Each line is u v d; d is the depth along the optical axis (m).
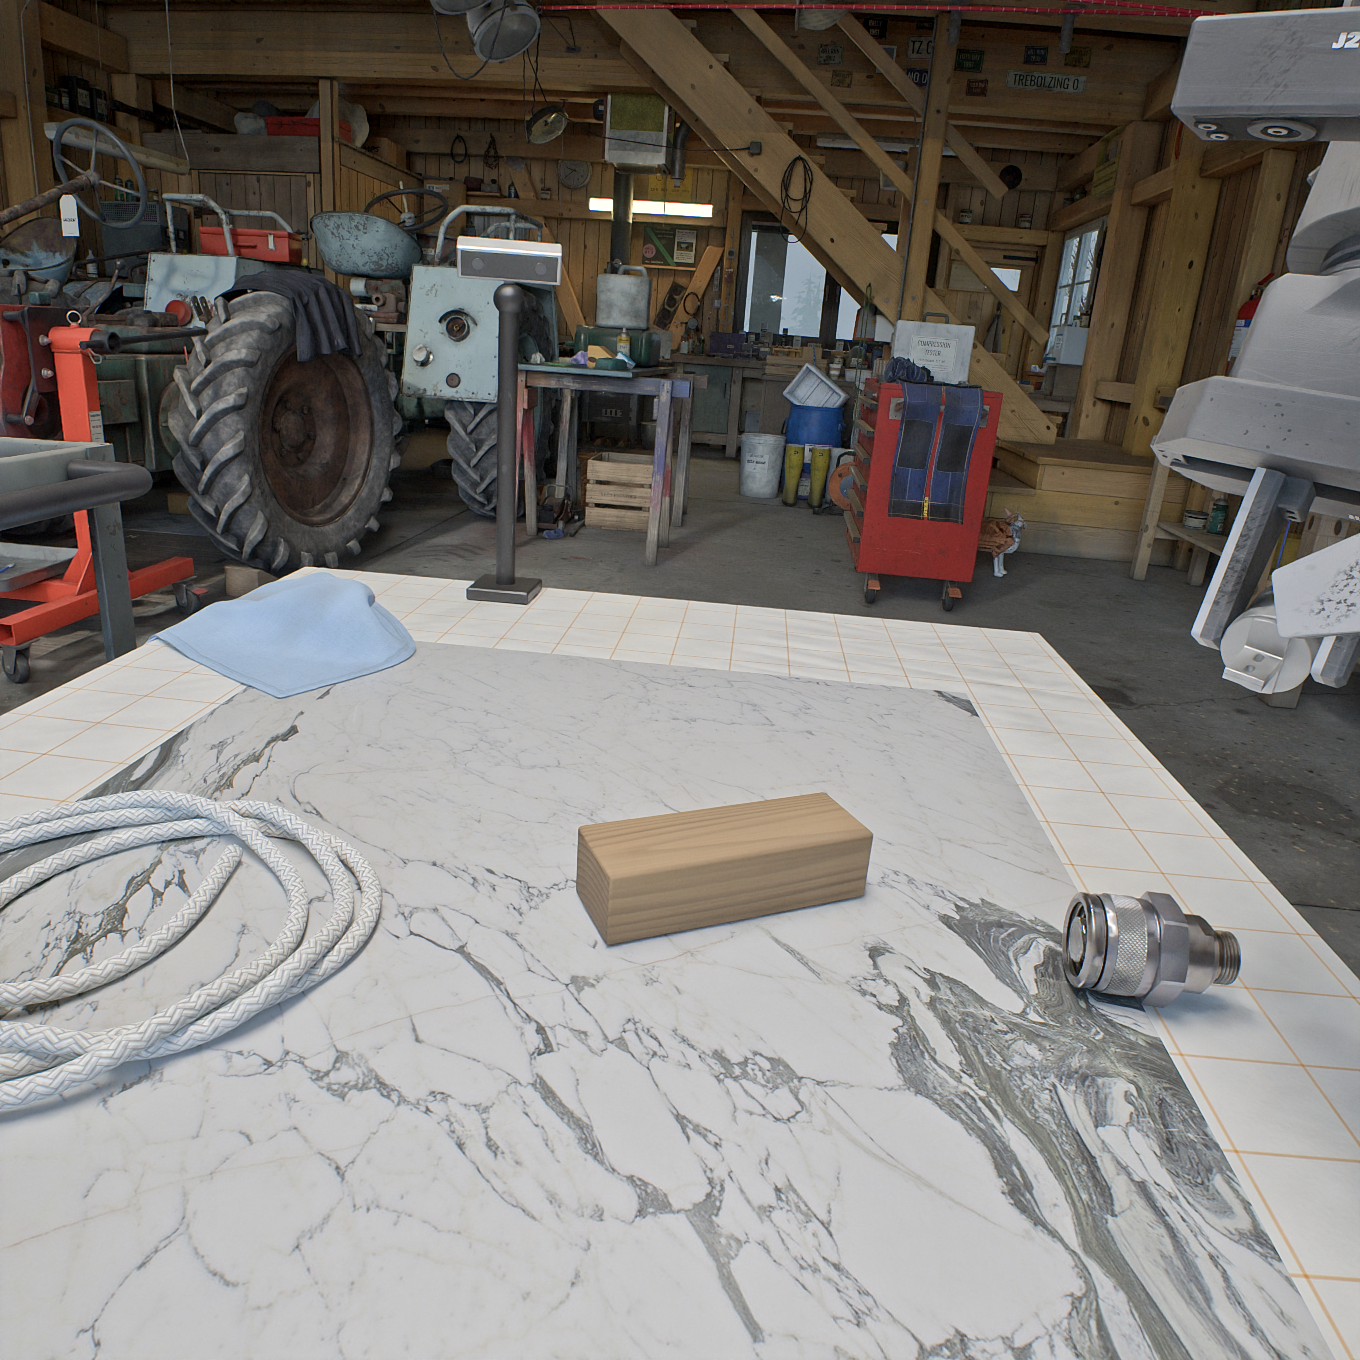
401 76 6.433
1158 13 2.914
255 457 3.133
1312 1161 0.308
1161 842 0.522
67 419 2.528
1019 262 8.409
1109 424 6.659
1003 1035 0.359
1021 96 6.080
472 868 0.446
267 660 0.692
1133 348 6.317
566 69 6.316
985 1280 0.259
